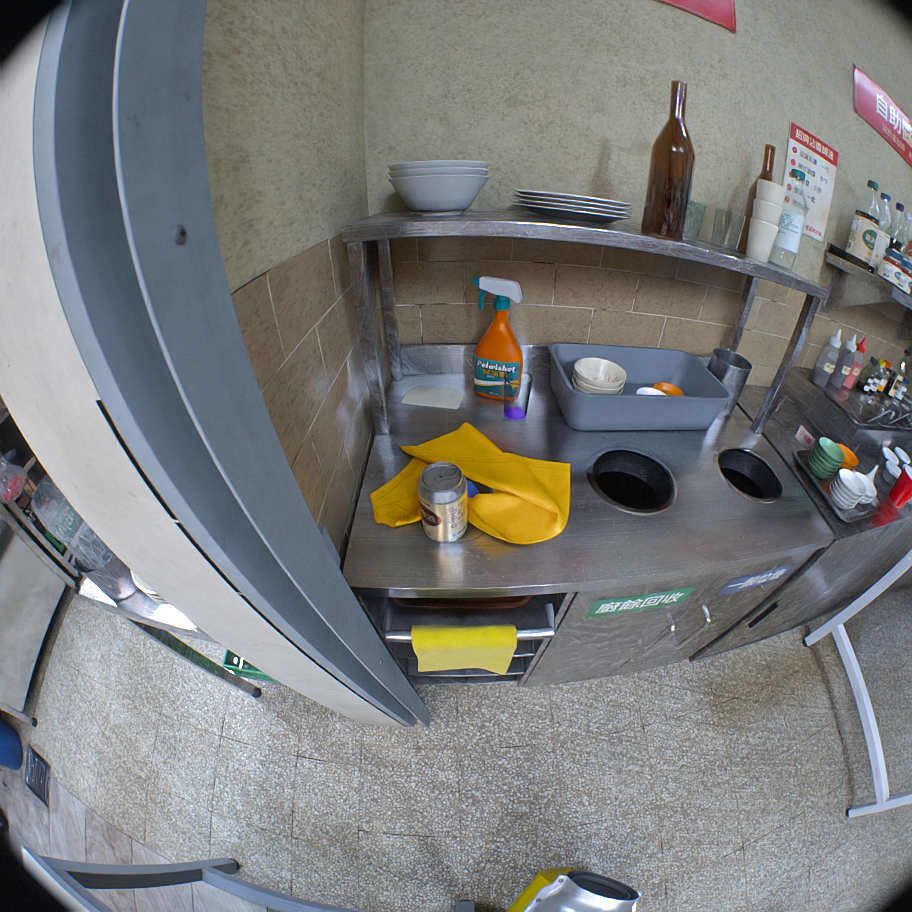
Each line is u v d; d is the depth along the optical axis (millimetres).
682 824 620
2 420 673
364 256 486
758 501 581
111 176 81
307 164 332
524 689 1057
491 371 764
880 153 345
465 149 560
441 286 762
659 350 836
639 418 710
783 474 639
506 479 608
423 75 443
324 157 375
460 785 805
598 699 1015
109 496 177
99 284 99
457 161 427
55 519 1033
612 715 966
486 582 478
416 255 711
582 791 774
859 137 346
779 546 499
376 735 917
